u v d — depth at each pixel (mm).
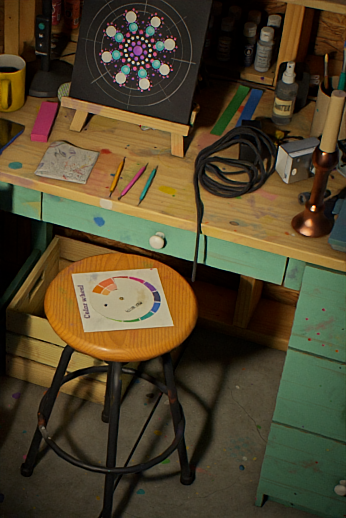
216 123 2663
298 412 2634
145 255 3438
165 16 2443
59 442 3047
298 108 2699
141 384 3187
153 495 2929
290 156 2468
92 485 2951
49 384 3168
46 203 2578
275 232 2401
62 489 2942
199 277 3410
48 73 2754
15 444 3043
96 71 2538
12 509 2900
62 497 2925
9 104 2678
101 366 2935
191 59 2455
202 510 2897
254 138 2549
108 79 2535
